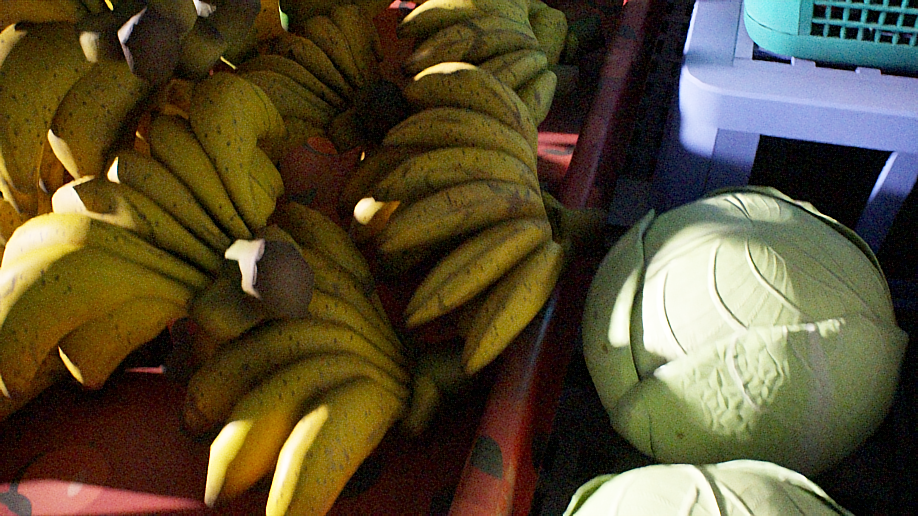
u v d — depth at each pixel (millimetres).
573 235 507
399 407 457
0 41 424
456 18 554
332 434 400
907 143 486
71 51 434
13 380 421
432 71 500
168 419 501
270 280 403
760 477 343
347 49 582
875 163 649
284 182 651
